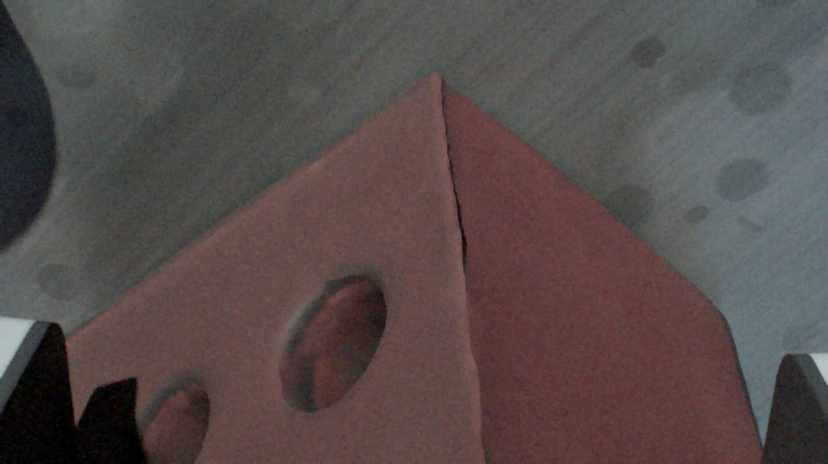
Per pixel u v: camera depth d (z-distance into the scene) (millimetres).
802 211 135
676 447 106
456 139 110
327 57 115
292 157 120
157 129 116
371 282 102
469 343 87
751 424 125
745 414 125
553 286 107
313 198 114
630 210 131
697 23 119
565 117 123
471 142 112
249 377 101
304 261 108
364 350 107
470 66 118
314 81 116
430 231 100
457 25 115
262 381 100
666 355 118
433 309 93
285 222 115
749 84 124
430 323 92
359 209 108
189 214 122
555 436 89
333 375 105
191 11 110
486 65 118
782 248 137
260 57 114
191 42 111
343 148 117
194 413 111
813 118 128
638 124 124
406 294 96
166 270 123
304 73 115
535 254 108
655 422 106
